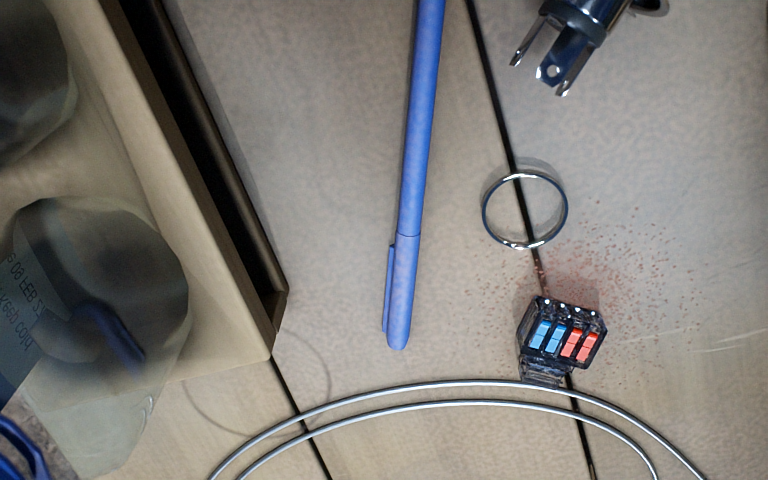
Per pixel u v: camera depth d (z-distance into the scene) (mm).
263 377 310
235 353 247
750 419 308
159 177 217
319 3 235
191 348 247
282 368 307
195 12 238
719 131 249
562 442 318
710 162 255
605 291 282
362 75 246
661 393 304
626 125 250
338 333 297
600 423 310
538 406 307
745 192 259
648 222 267
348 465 331
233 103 253
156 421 325
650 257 274
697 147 252
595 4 197
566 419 312
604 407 305
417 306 289
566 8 200
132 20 233
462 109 249
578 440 318
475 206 267
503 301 285
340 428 321
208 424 324
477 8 235
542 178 256
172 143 217
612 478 328
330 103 251
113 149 214
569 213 267
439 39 232
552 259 276
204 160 254
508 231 271
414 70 237
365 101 250
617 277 276
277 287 278
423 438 321
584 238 271
